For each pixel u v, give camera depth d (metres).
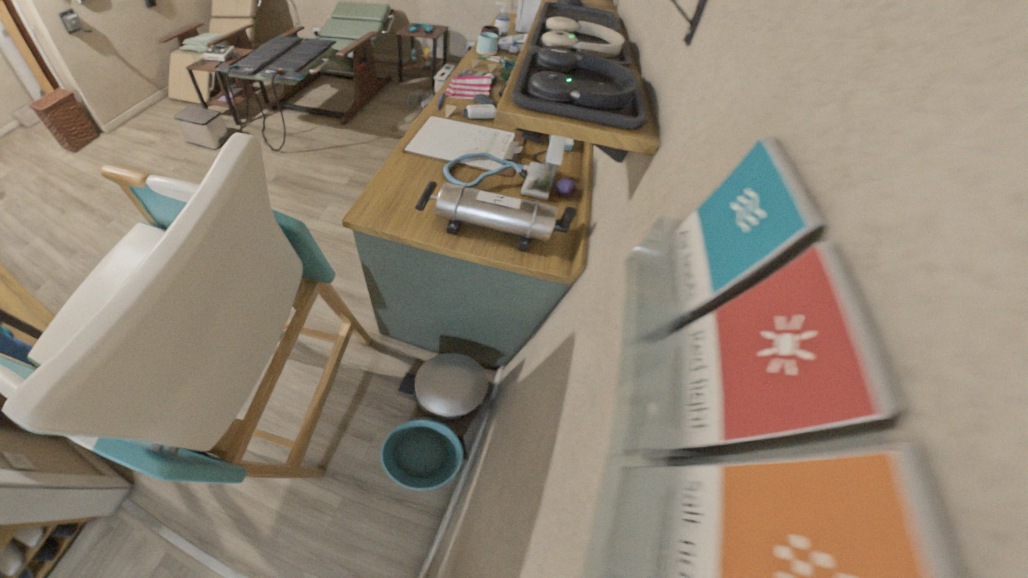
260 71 2.235
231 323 0.586
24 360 0.867
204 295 0.482
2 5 2.372
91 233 1.882
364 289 1.655
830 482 0.075
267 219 0.714
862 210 0.125
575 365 0.513
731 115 0.288
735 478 0.115
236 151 0.543
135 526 0.777
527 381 0.793
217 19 3.291
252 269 0.655
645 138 0.476
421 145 1.089
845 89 0.149
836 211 0.143
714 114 0.323
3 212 1.992
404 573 0.739
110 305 0.335
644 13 0.684
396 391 1.272
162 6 2.885
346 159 2.416
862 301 0.110
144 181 0.873
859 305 0.107
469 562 0.462
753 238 0.193
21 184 2.240
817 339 0.116
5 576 0.483
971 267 0.067
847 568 0.051
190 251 0.419
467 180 0.976
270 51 2.388
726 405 0.151
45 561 0.593
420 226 0.854
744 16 0.279
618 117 0.484
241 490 0.937
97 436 0.308
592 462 0.301
